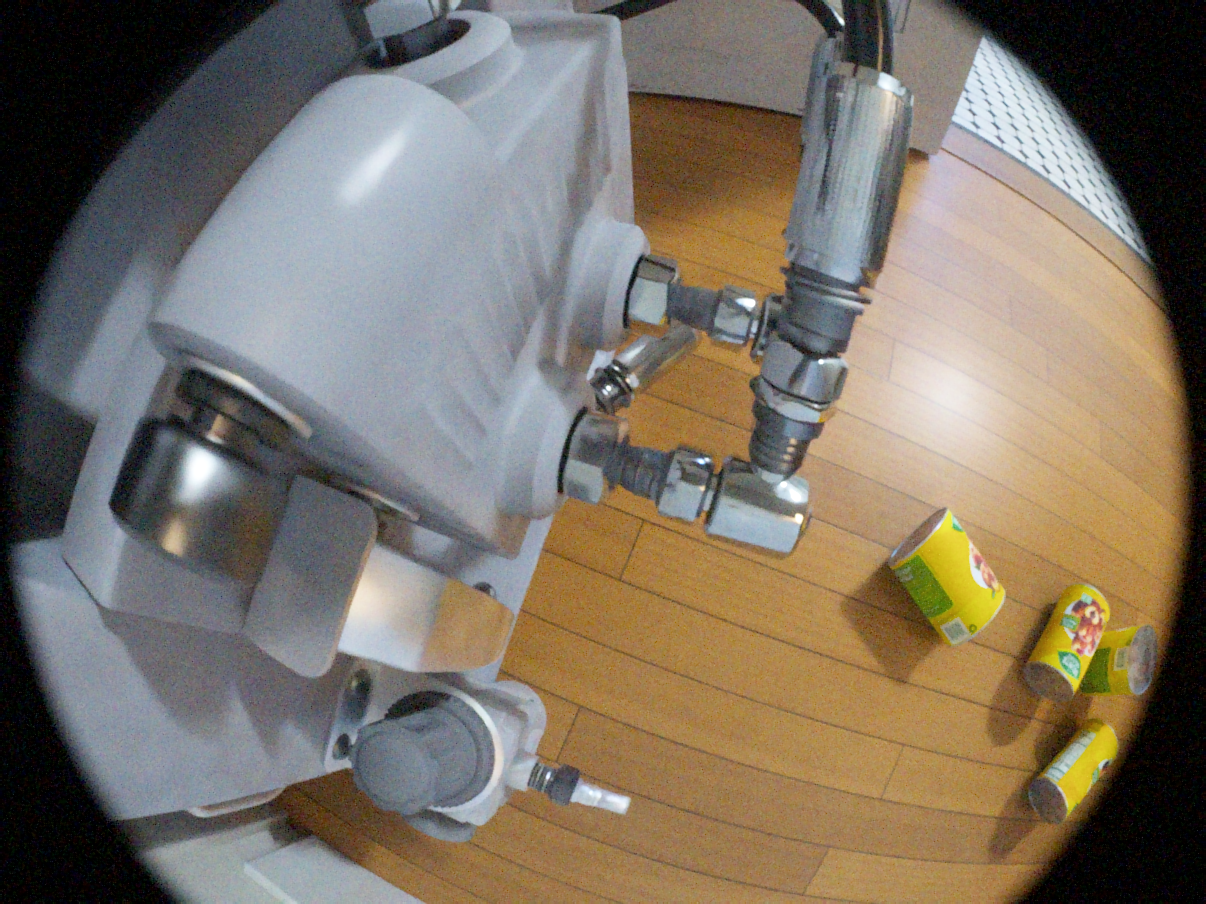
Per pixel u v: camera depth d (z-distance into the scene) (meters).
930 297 0.541
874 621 0.447
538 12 0.131
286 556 0.133
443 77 0.102
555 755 0.437
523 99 0.111
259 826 0.369
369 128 0.078
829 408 0.150
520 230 0.128
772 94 0.611
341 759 0.226
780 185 0.602
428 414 0.113
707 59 0.579
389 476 0.117
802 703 0.432
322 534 0.134
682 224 0.589
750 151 0.625
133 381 0.099
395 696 0.251
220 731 0.142
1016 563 0.444
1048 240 0.566
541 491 0.171
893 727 0.415
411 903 0.379
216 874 0.262
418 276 0.094
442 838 0.247
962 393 0.503
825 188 0.118
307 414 0.084
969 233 0.570
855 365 0.521
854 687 0.431
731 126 0.644
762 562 0.473
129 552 0.091
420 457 0.118
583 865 0.402
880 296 0.544
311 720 0.205
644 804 0.417
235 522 0.077
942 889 0.345
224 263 0.068
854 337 0.531
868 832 0.385
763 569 0.471
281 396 0.078
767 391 0.152
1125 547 0.425
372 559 0.151
